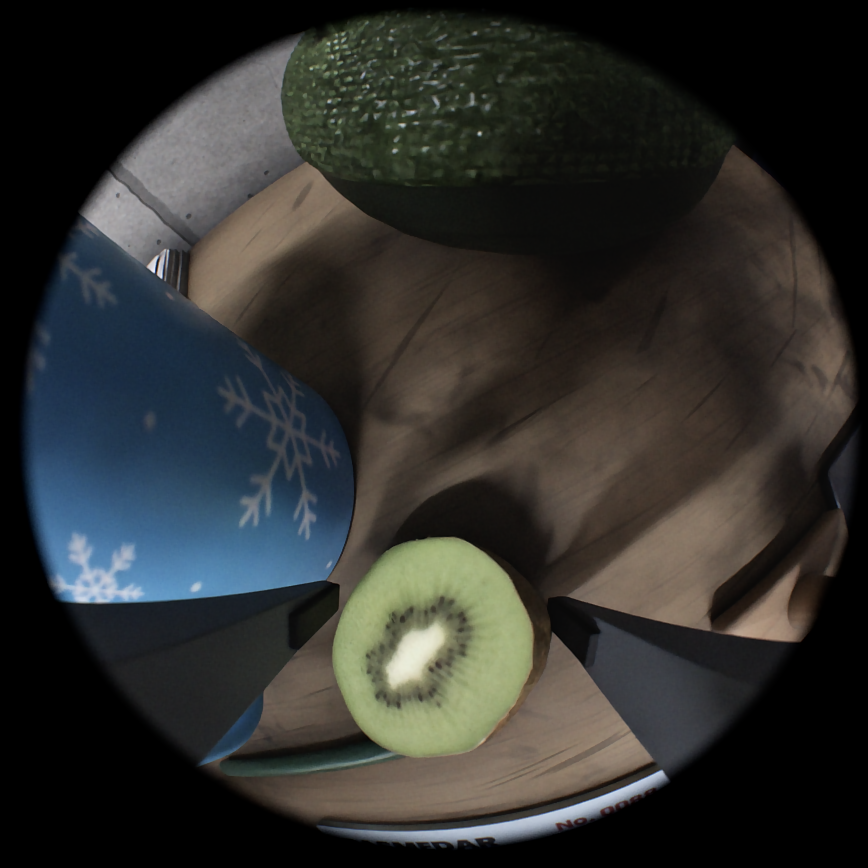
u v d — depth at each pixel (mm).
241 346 91
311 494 101
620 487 106
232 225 206
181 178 169
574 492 109
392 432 130
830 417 85
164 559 56
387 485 125
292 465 94
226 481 70
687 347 111
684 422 105
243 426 77
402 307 144
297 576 102
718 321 109
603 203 78
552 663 96
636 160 61
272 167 204
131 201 156
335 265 161
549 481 112
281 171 211
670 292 117
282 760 95
